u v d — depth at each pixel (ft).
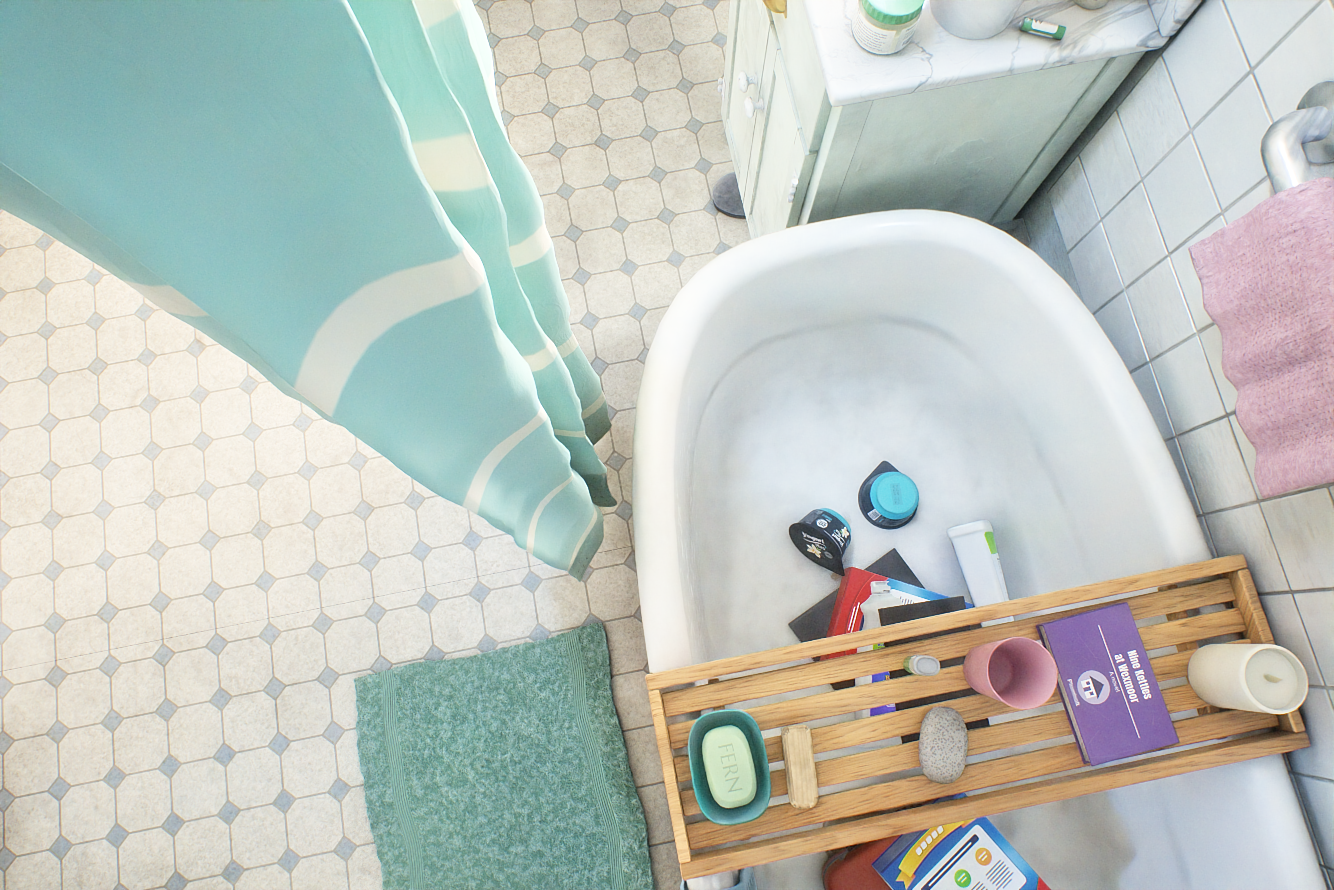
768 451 4.944
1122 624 3.308
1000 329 4.072
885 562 4.785
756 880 4.173
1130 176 3.667
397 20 1.008
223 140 0.816
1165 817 3.854
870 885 4.191
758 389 4.738
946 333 4.359
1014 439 4.398
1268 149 2.616
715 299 3.785
